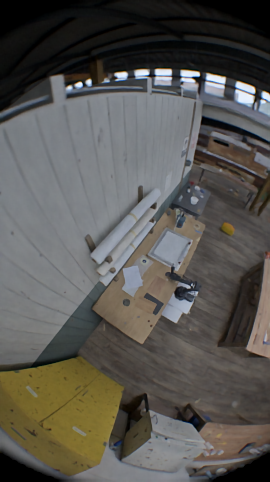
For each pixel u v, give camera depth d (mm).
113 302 1703
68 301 1167
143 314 1616
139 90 714
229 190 3949
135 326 1536
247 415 874
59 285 971
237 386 1409
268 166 4168
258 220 3684
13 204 463
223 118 1705
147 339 2147
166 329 2233
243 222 3617
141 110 786
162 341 2116
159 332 2209
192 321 2282
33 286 742
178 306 1818
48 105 349
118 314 1619
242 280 2566
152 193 1374
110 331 2229
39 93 334
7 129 283
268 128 1299
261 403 948
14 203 466
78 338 1774
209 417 1040
